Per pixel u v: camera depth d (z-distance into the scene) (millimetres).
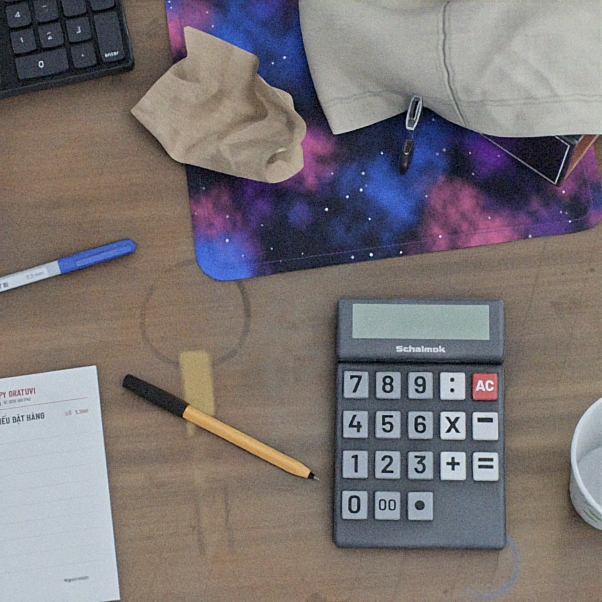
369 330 985
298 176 1042
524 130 969
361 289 1020
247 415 999
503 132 978
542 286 1016
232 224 1034
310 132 1050
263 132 1020
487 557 970
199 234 1033
